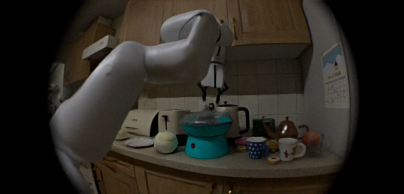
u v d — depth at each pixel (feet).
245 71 3.414
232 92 3.514
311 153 1.561
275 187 1.416
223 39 1.495
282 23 2.161
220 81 2.019
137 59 0.649
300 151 1.723
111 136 0.514
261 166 1.465
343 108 1.263
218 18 2.574
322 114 1.884
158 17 3.083
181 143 2.424
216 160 1.769
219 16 2.567
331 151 1.472
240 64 3.457
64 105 0.434
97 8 4.190
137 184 2.160
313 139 1.664
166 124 2.801
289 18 2.117
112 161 2.262
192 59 0.724
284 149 1.489
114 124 0.522
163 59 0.772
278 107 3.129
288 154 1.461
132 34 3.374
